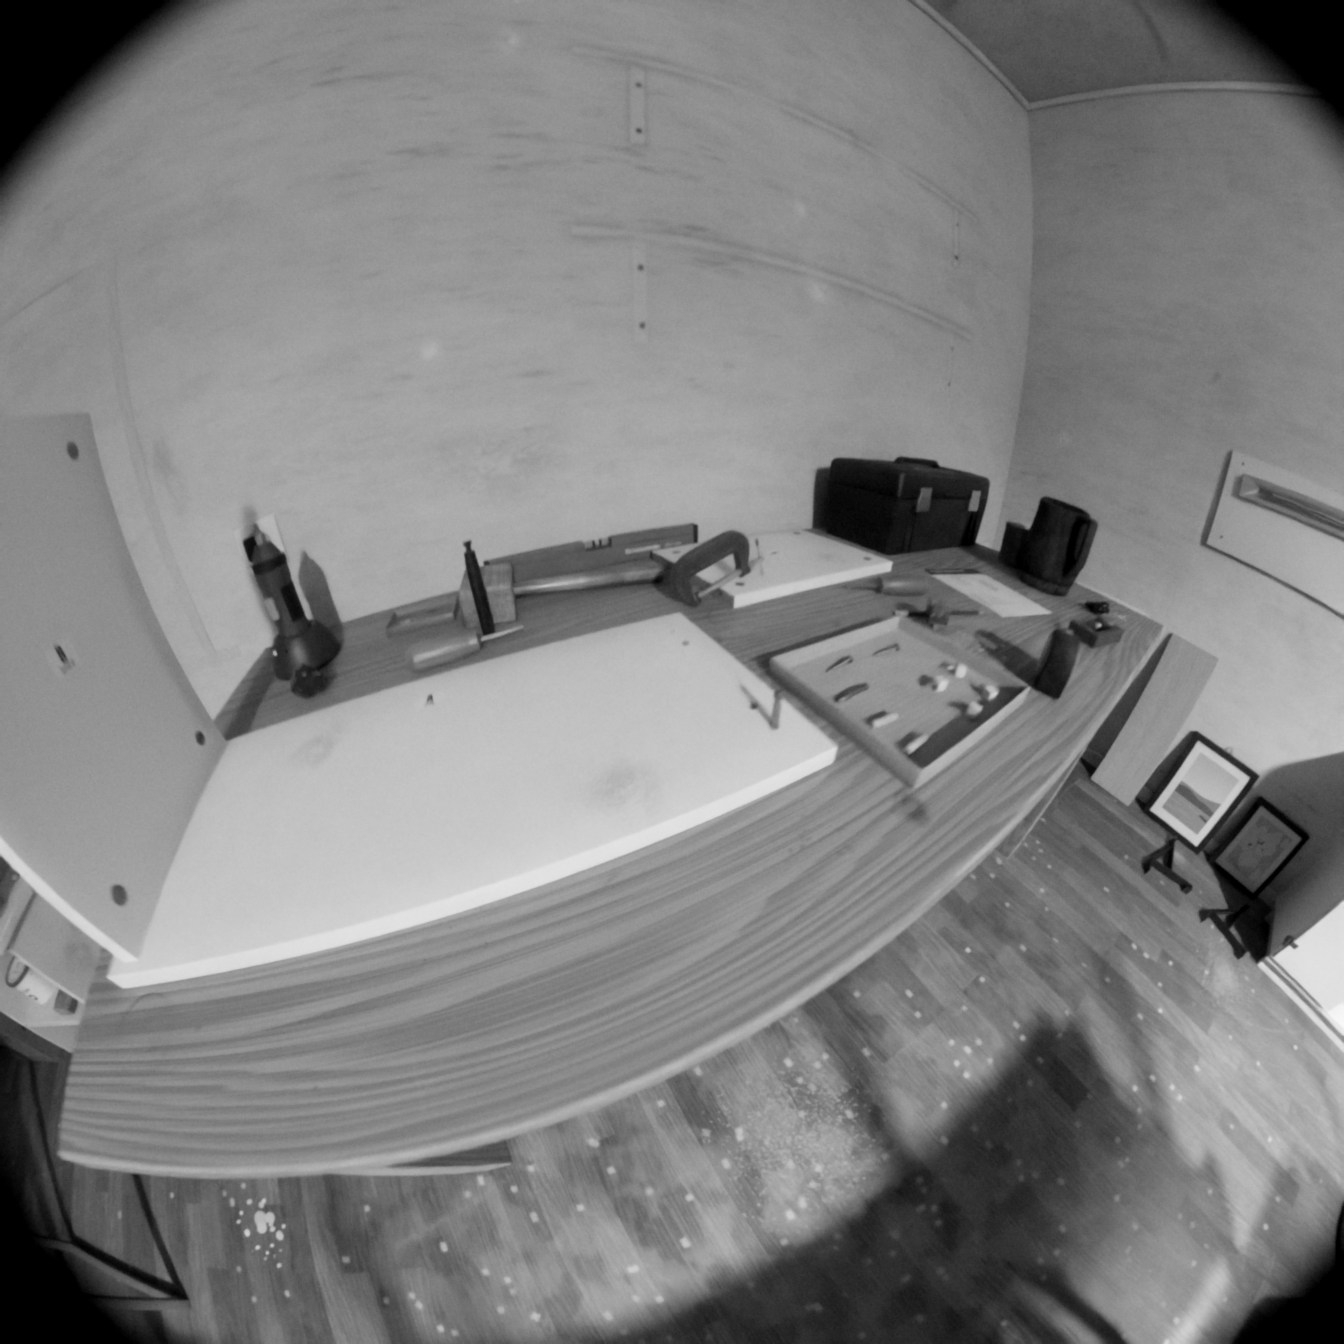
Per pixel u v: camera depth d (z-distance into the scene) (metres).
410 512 0.594
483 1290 0.248
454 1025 0.163
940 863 0.245
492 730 0.339
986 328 0.912
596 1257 0.337
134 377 0.226
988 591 0.657
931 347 0.873
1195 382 0.586
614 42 0.242
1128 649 0.495
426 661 0.444
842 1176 0.453
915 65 0.343
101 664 0.148
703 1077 0.638
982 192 0.631
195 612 0.450
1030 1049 0.576
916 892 0.229
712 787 0.288
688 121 0.388
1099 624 0.532
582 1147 0.512
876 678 0.423
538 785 0.289
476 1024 0.166
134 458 0.284
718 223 0.534
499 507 0.665
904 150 0.514
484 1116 0.128
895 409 0.933
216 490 0.397
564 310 0.535
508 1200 0.406
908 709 0.378
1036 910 0.854
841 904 0.228
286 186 0.210
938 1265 0.270
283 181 0.202
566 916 0.225
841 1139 0.513
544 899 0.233
